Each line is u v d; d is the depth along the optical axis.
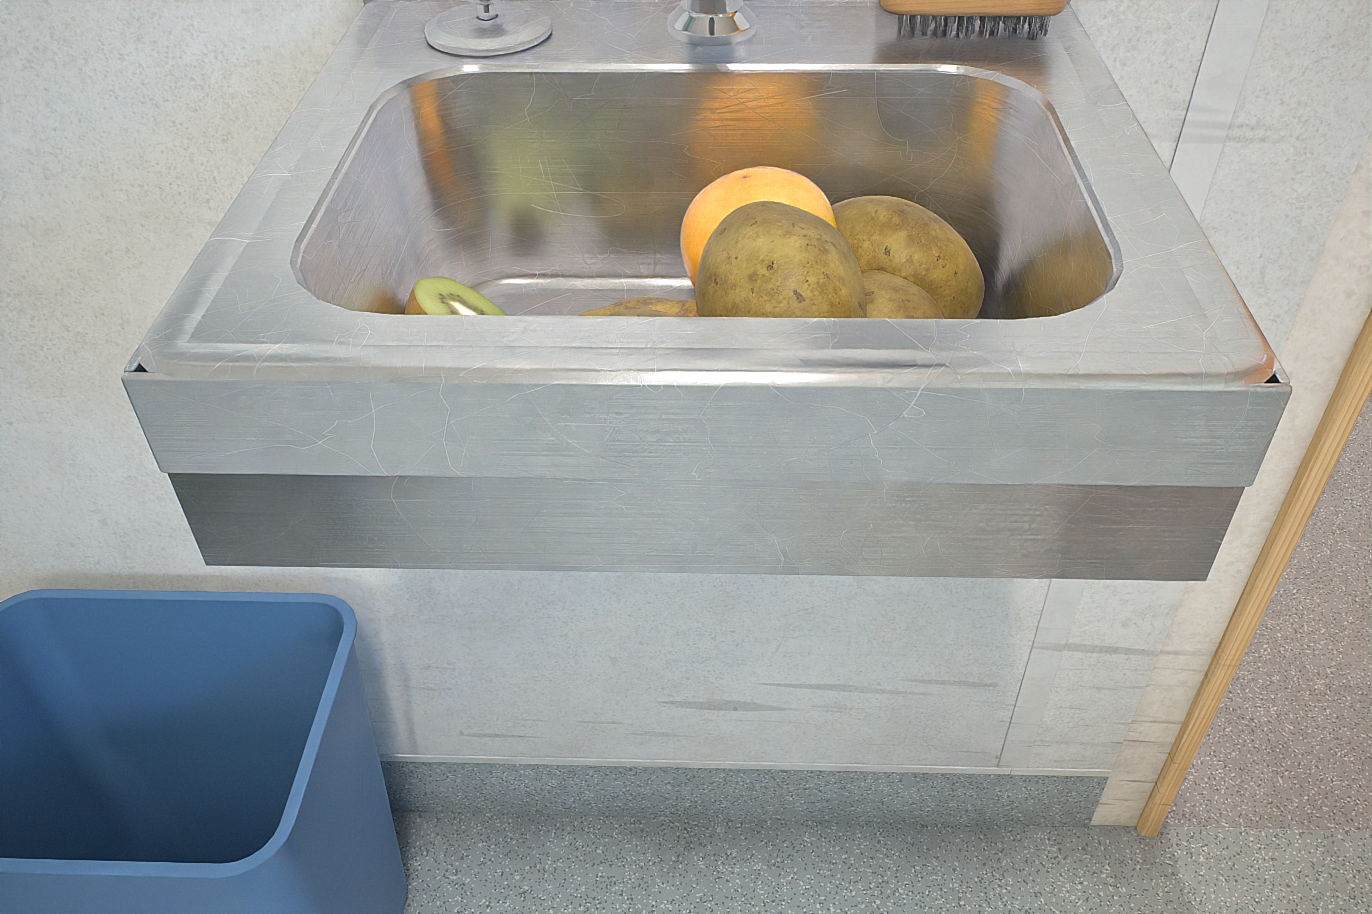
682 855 1.205
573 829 1.229
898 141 0.604
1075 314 0.415
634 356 0.397
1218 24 0.660
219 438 0.415
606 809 1.231
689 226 0.550
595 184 0.624
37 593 0.956
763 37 0.611
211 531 0.450
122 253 0.789
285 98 0.711
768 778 1.182
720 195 0.542
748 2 0.647
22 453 0.917
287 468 0.423
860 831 1.223
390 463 0.420
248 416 0.407
